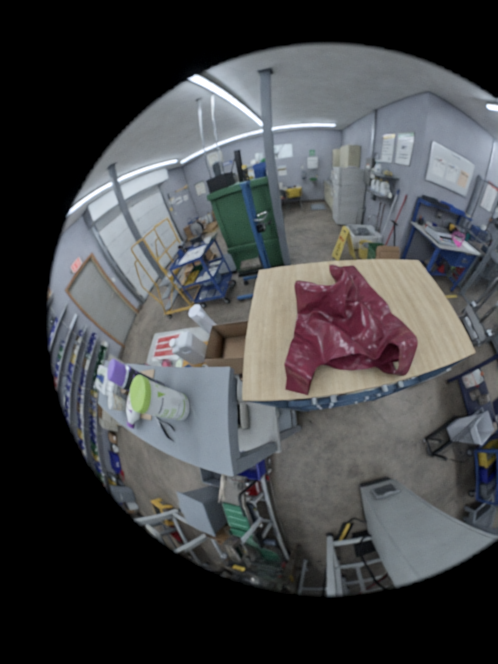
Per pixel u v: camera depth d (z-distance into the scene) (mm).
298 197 4123
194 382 308
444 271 2294
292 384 313
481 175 915
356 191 2809
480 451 684
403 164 1354
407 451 1062
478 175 940
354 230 3054
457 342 380
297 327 403
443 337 391
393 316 424
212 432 243
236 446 258
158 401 174
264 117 562
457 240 1641
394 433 1190
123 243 1217
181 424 235
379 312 434
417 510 325
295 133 2643
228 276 2169
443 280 2462
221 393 302
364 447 1132
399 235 2135
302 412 1337
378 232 2780
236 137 1848
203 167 2679
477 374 1064
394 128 1027
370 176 2238
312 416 1317
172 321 1914
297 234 3279
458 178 1107
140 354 1492
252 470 877
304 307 407
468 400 1117
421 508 328
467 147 621
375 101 679
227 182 1207
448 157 879
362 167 2550
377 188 2012
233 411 305
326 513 700
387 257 1927
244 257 2219
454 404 1274
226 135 1512
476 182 1060
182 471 704
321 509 732
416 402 1351
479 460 655
